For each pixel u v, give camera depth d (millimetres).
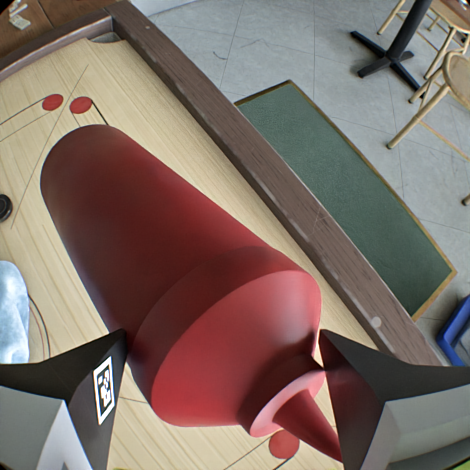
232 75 1551
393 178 1472
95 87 428
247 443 304
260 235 384
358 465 83
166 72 428
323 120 1523
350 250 372
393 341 341
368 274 365
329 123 1522
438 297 1293
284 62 1640
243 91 1521
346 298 361
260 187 389
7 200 346
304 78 1617
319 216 381
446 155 1595
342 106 1584
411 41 1973
